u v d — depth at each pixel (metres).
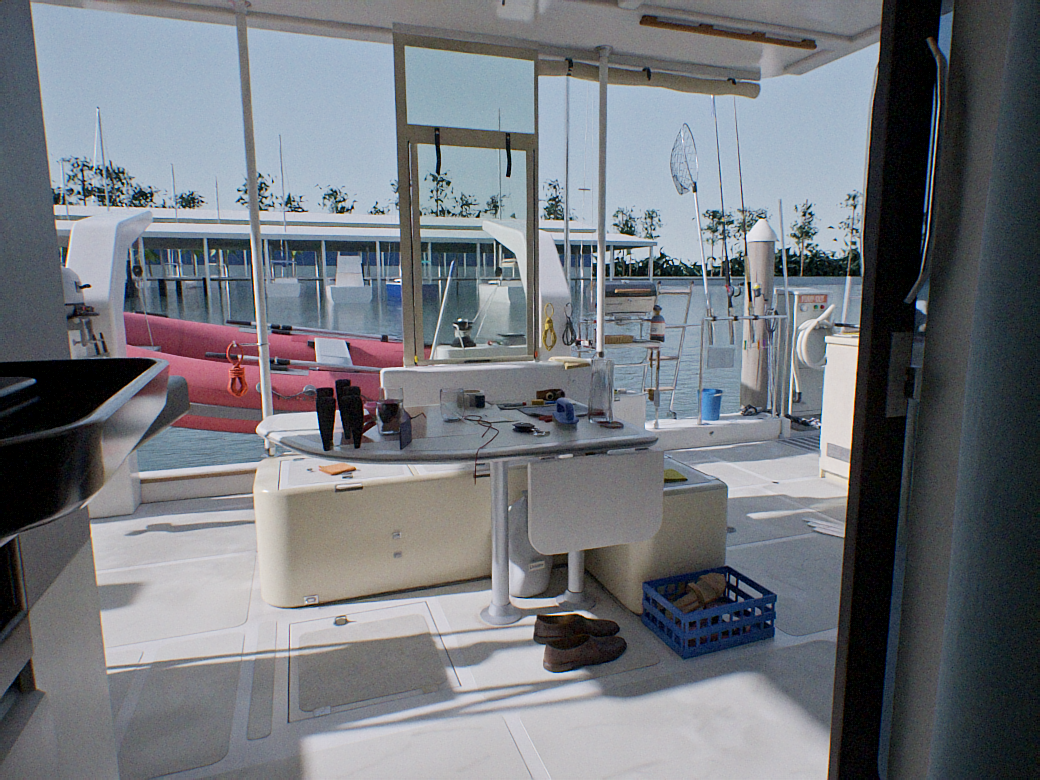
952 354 0.917
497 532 2.248
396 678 1.950
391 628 2.236
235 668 2.006
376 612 2.350
